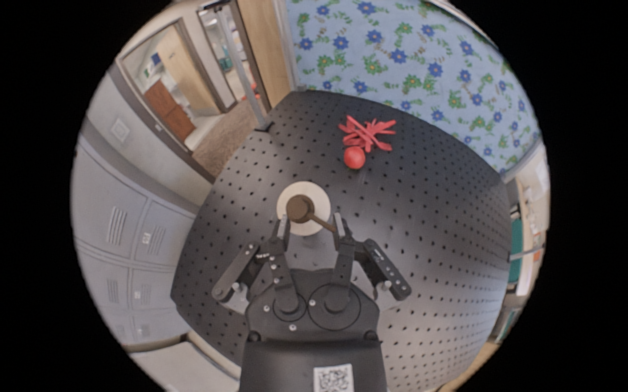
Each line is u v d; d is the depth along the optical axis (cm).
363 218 35.8
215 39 268.4
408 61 30.3
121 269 14.6
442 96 33.8
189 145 183.0
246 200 41.1
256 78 95.6
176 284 31.4
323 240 34.7
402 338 21.2
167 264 38.4
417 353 17.0
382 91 49.4
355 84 52.4
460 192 34.6
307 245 34.6
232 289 7.7
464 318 16.8
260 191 41.7
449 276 25.5
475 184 34.6
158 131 41.5
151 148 41.7
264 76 87.5
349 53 38.8
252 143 50.3
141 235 26.1
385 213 35.6
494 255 21.7
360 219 35.8
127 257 18.7
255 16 35.5
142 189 25.1
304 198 14.8
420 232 32.3
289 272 8.5
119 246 15.7
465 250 27.0
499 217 26.3
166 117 133.9
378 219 35.2
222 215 40.0
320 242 34.6
